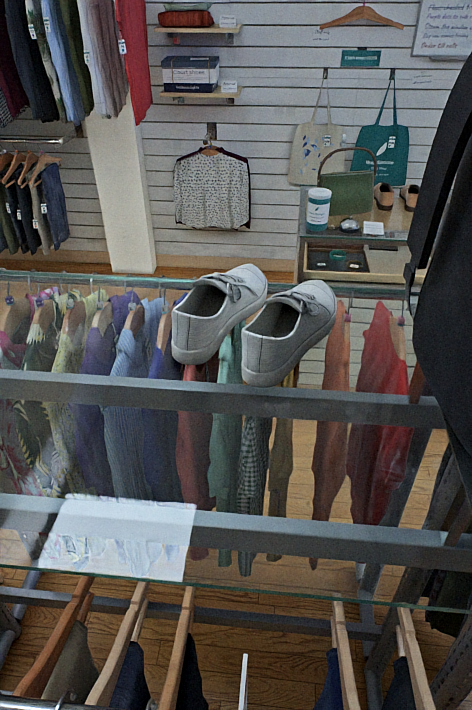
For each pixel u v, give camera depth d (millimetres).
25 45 2330
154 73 2887
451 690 889
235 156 3076
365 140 2956
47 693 600
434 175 571
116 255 3532
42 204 2919
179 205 3261
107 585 1817
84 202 3435
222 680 1576
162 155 3190
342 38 2687
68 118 2495
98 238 3612
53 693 600
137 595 676
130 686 614
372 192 2101
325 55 2744
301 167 3090
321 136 2971
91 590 1803
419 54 2687
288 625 1401
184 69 2670
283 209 3320
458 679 857
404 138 2932
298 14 2640
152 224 3486
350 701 542
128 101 2883
